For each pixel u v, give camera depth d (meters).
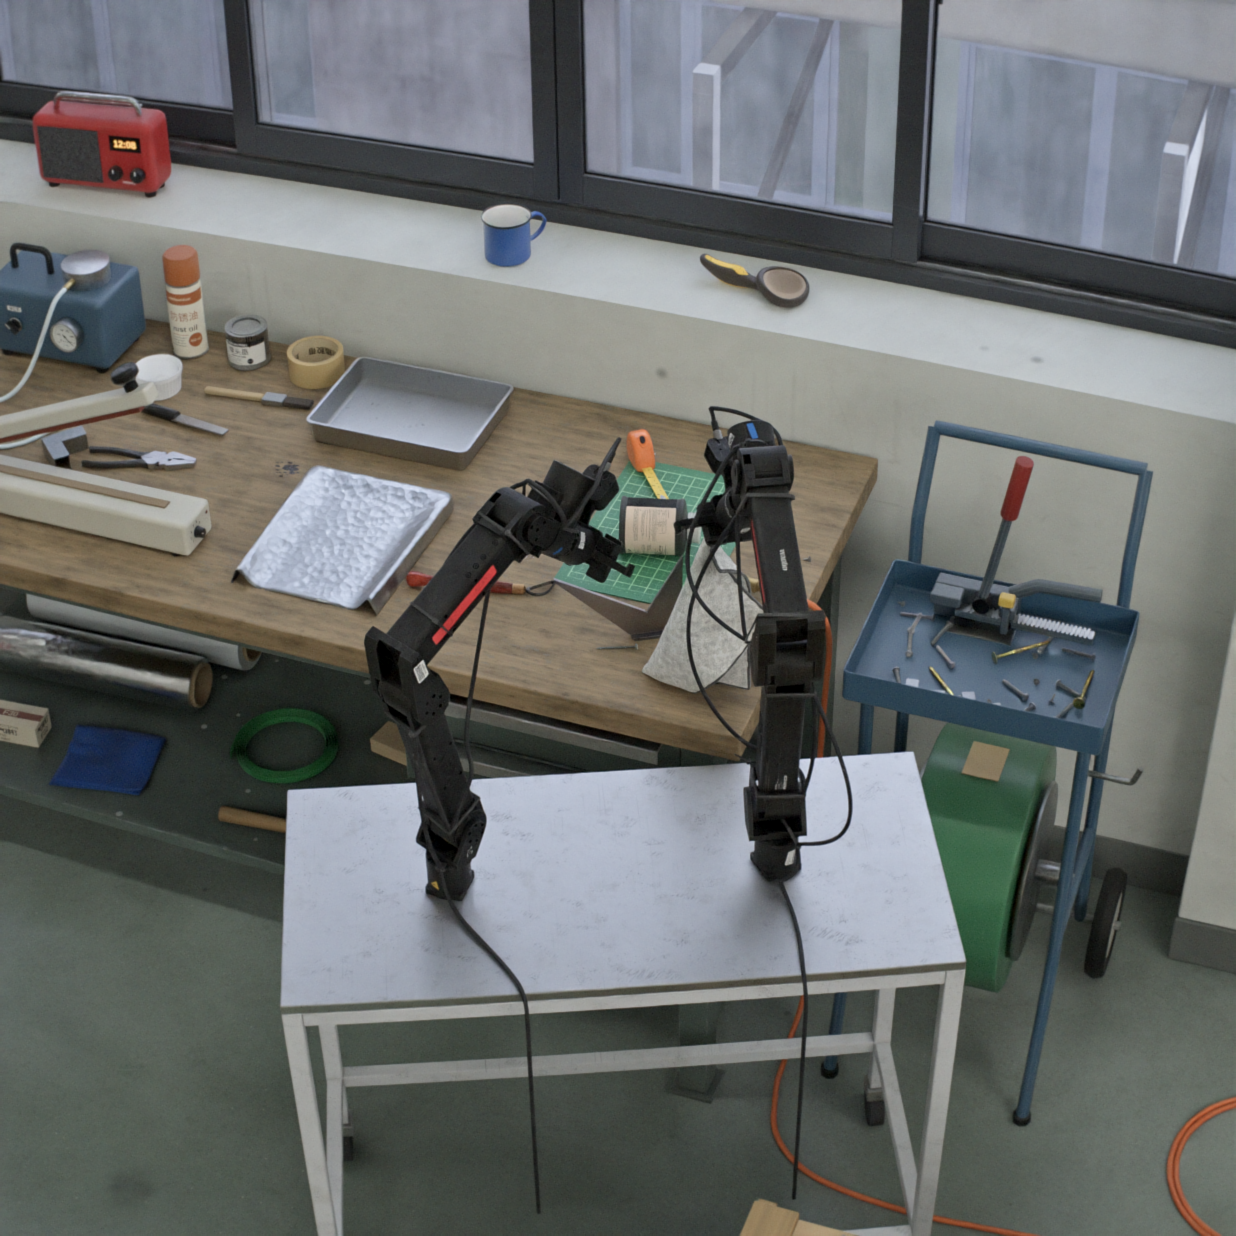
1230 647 3.791
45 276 4.243
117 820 4.275
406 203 4.338
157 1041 4.093
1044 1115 3.937
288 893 3.259
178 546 3.796
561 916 3.221
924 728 4.336
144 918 4.333
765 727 3.113
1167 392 3.814
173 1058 4.062
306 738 4.443
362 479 3.927
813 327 3.975
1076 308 3.987
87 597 3.781
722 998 3.146
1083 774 3.555
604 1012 4.146
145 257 4.353
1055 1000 4.145
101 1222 3.773
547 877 3.281
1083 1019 4.107
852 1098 3.980
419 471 3.994
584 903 3.240
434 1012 3.120
